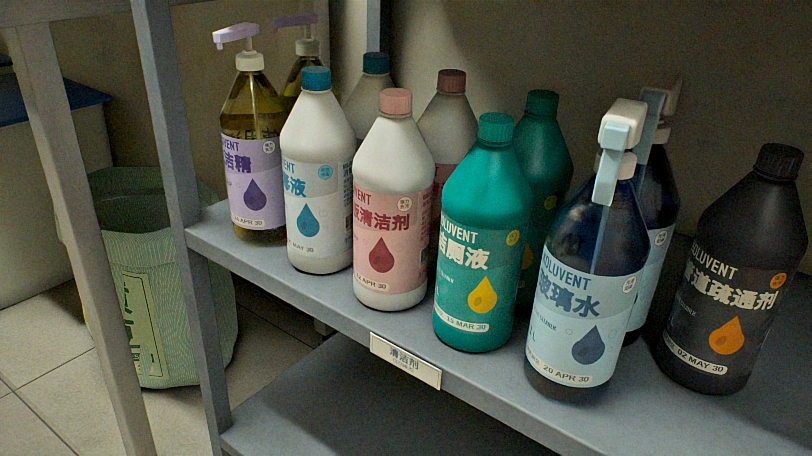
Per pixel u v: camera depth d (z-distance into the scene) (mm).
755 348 531
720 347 529
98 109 1508
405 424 1024
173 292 1148
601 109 845
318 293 675
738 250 485
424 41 980
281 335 1451
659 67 777
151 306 1150
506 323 591
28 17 656
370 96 685
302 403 1055
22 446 1142
